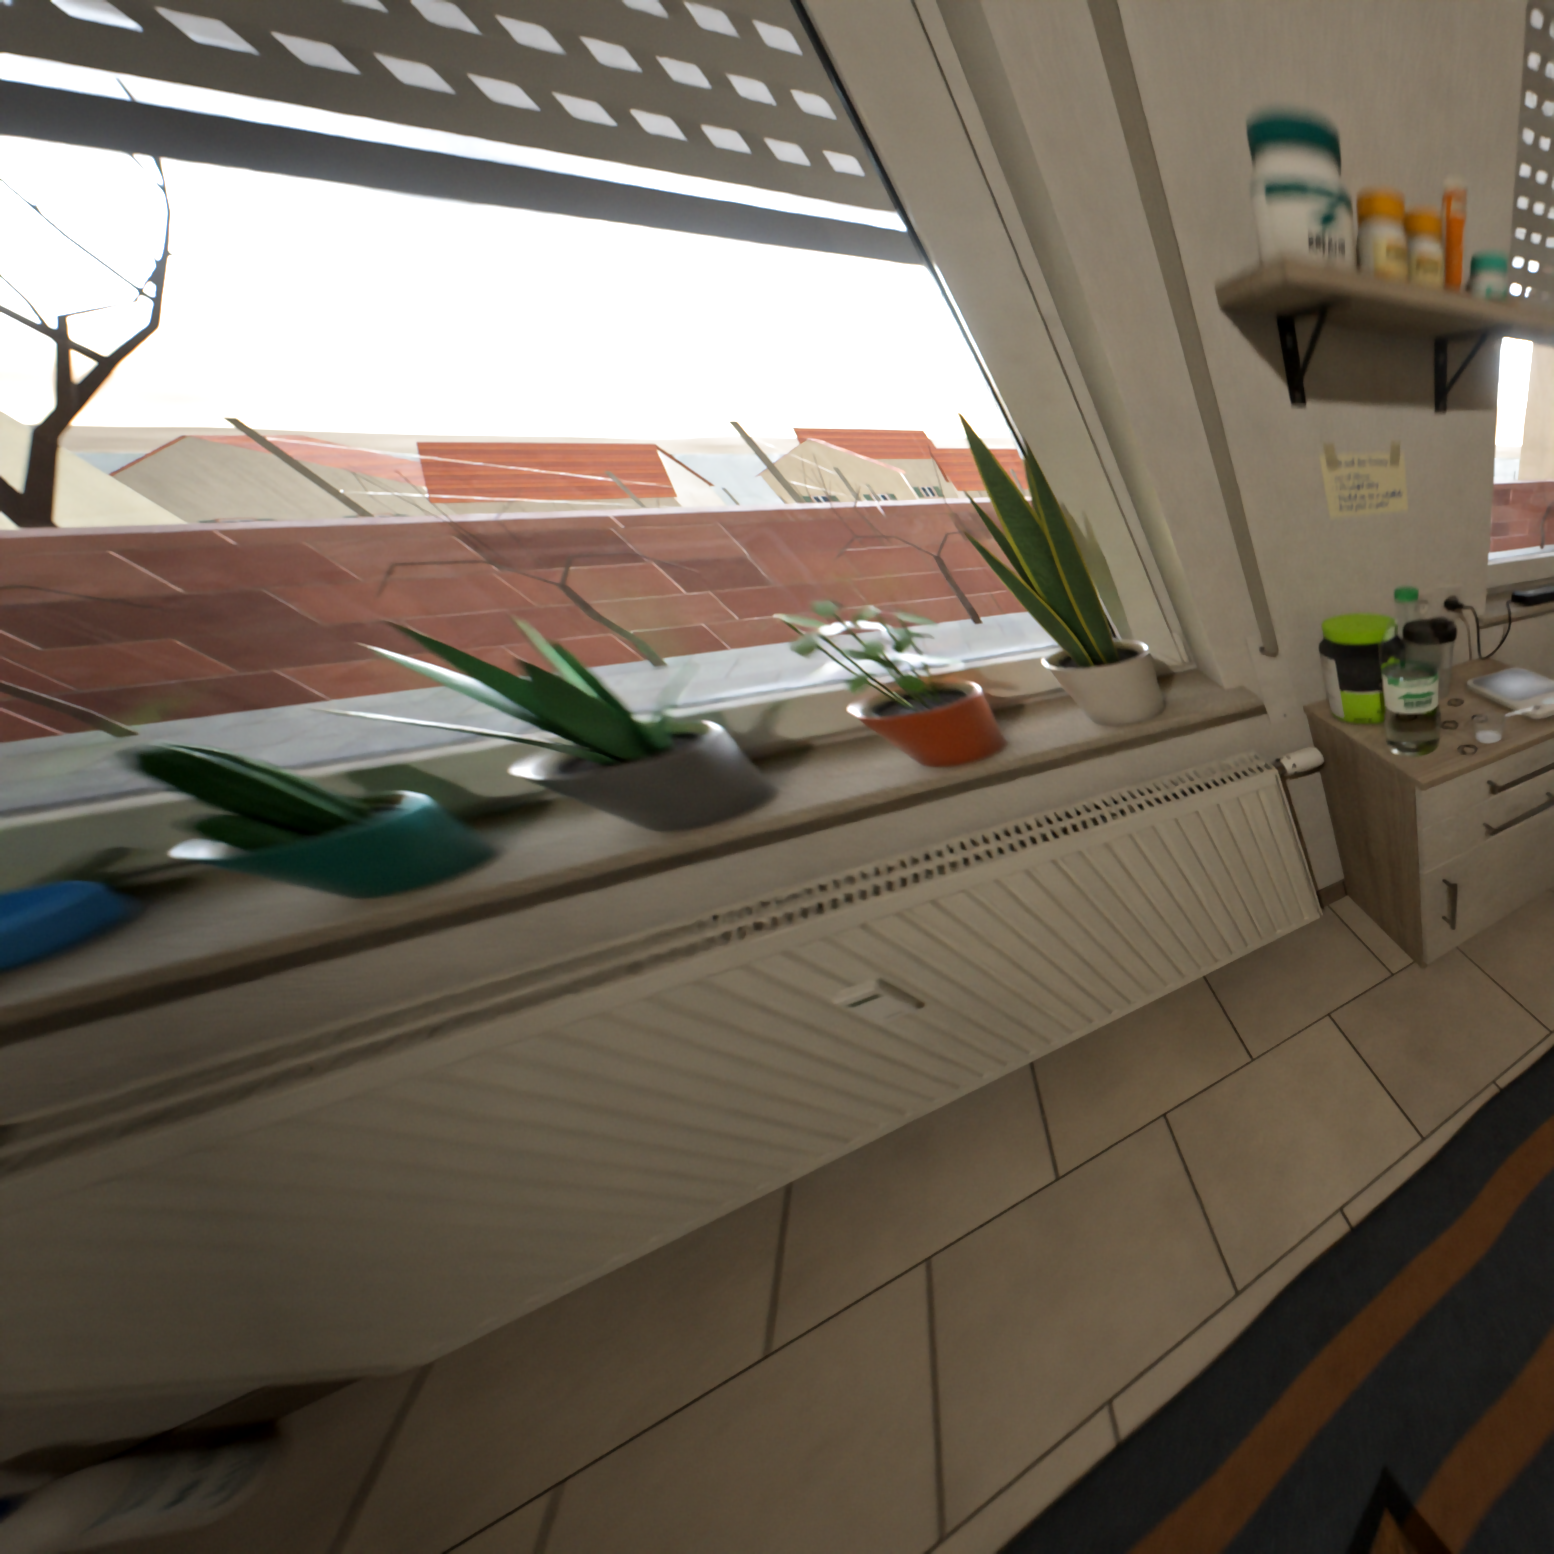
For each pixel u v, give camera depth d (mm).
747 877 649
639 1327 752
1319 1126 984
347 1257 534
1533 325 673
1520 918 1423
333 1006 513
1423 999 1211
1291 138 479
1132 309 563
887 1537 611
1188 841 880
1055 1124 981
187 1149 431
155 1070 473
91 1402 572
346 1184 506
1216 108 517
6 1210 396
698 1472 647
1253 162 513
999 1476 648
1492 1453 663
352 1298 561
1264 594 810
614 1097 593
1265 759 1032
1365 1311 768
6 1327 429
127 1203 433
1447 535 981
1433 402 818
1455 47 595
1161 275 561
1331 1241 842
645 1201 682
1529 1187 901
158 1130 420
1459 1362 729
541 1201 610
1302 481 769
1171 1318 766
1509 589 1346
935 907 686
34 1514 537
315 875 438
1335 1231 853
